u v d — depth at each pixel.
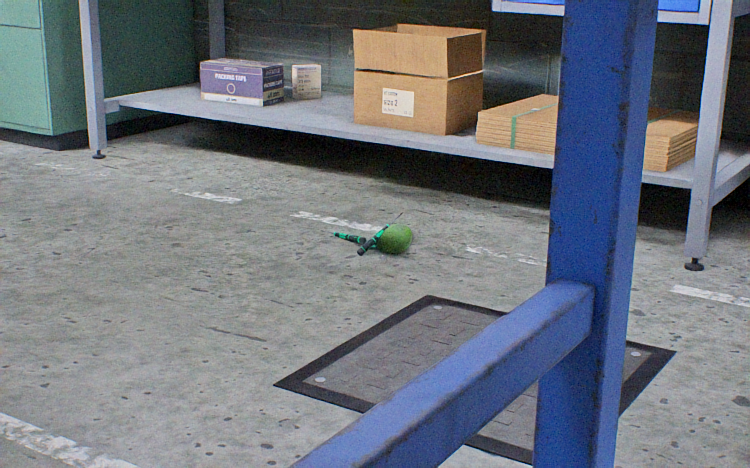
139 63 3.563
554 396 0.607
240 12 3.636
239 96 3.217
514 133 2.632
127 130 3.598
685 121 2.597
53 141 3.360
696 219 2.262
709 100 2.182
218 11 3.607
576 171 0.563
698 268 2.292
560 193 0.572
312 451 0.389
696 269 2.291
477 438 1.532
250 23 3.624
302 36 3.517
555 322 0.527
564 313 0.537
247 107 3.170
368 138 2.798
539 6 2.329
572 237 0.575
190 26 3.746
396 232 2.329
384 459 0.393
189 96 3.348
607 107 0.545
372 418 0.416
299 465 0.379
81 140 3.428
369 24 3.361
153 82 3.636
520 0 2.350
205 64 3.248
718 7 2.125
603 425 0.605
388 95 2.858
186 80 3.778
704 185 2.233
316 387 1.691
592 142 0.554
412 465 0.415
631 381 1.730
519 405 1.636
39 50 3.228
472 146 2.670
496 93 3.176
